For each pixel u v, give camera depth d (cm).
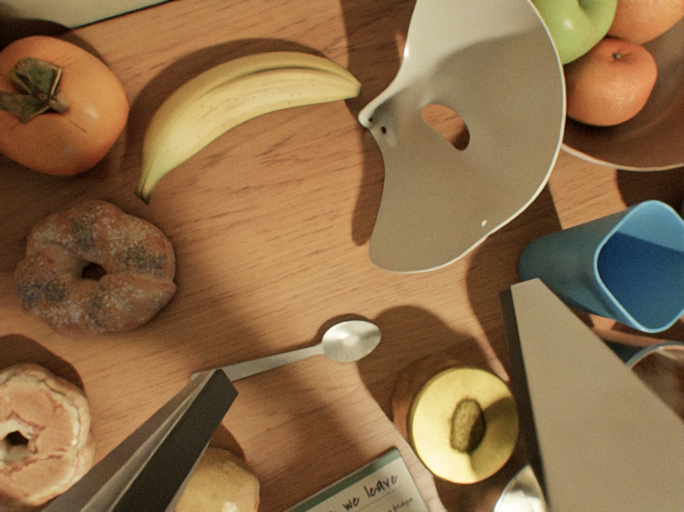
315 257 31.6
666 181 36.1
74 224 26.7
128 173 30.0
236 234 30.9
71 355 29.0
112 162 29.9
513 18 23.1
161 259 28.3
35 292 26.6
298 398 31.1
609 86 29.2
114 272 27.7
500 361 33.4
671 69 33.8
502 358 33.4
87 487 6.6
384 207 32.2
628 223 27.6
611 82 29.2
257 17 31.7
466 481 27.5
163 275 28.3
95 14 29.9
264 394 30.8
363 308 32.0
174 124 26.8
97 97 25.4
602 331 29.5
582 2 28.2
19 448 26.8
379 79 32.8
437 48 26.7
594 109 30.6
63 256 26.9
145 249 27.8
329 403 31.4
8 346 28.5
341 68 30.1
